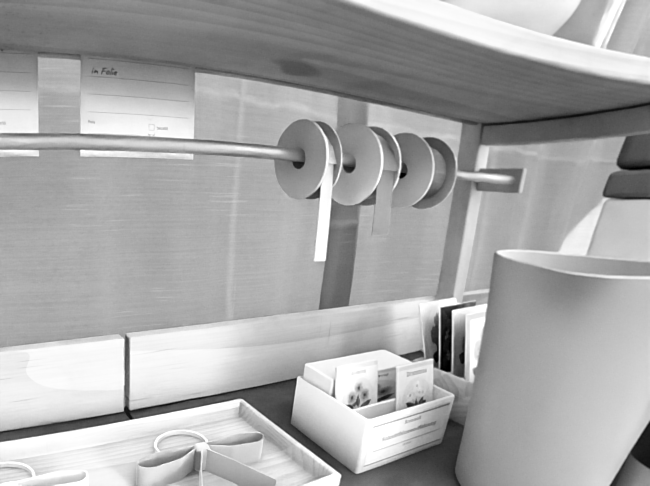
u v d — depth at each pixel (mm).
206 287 743
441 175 430
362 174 401
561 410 272
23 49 317
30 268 649
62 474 338
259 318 533
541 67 296
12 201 618
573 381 264
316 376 425
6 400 432
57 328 684
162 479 354
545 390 276
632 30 1023
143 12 245
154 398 496
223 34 281
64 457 395
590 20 379
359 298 939
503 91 366
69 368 448
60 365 443
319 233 386
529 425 287
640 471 305
